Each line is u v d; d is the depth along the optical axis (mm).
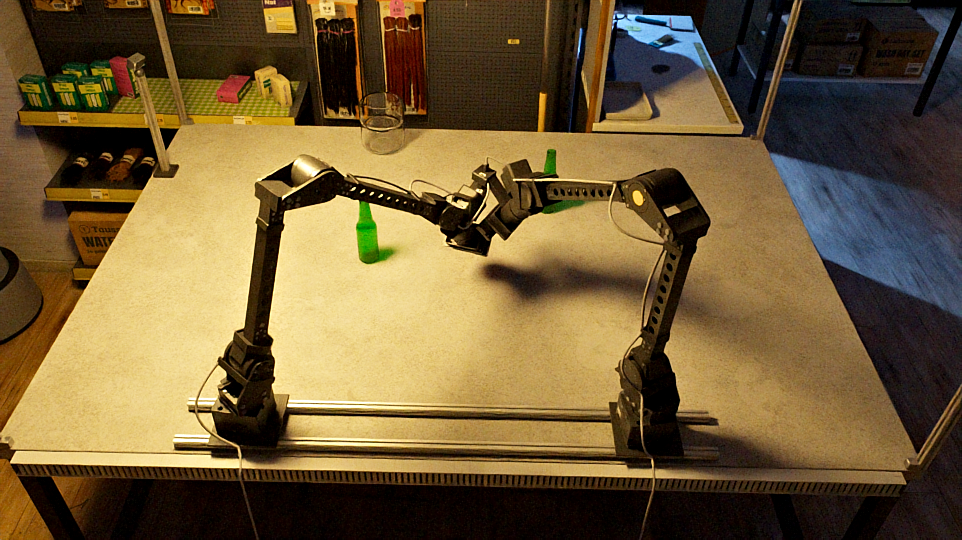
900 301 3271
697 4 4690
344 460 1622
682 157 2523
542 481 1622
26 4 2745
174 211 2246
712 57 4970
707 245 2183
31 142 2905
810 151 4147
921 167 4053
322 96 2893
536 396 1759
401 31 2768
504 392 1765
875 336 3113
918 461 1632
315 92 2955
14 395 2791
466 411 1698
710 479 1608
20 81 2656
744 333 1925
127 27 2796
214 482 2540
